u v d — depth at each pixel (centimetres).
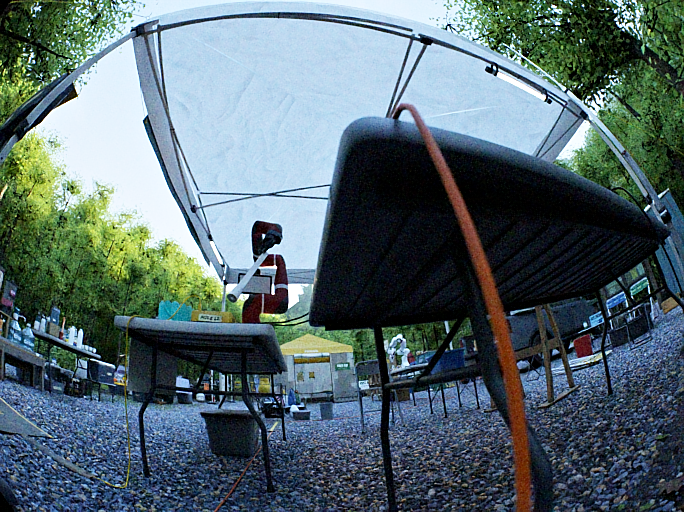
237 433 138.1
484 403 250.2
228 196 233.3
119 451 76.9
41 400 83.6
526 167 30.4
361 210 37.8
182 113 141.1
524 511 7.2
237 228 281.0
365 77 160.4
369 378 790.3
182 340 102.9
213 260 278.7
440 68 144.5
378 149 26.8
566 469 43.5
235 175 217.3
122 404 272.8
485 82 151.7
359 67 149.1
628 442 33.2
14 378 81.2
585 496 24.5
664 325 143.6
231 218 261.3
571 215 39.2
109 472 47.6
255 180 237.3
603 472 29.0
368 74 156.7
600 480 26.6
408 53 122.0
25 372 105.6
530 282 81.5
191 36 99.9
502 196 35.3
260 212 284.5
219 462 111.1
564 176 33.2
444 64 139.9
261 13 85.7
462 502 52.1
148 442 115.2
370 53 134.8
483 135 209.2
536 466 17.2
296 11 98.8
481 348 31.0
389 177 32.4
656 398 41.4
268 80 162.3
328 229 39.5
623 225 48.3
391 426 236.3
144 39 71.2
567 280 87.7
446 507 51.7
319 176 294.0
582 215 40.9
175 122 143.3
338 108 209.0
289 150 234.5
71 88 44.8
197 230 222.6
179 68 113.1
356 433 220.7
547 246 56.2
